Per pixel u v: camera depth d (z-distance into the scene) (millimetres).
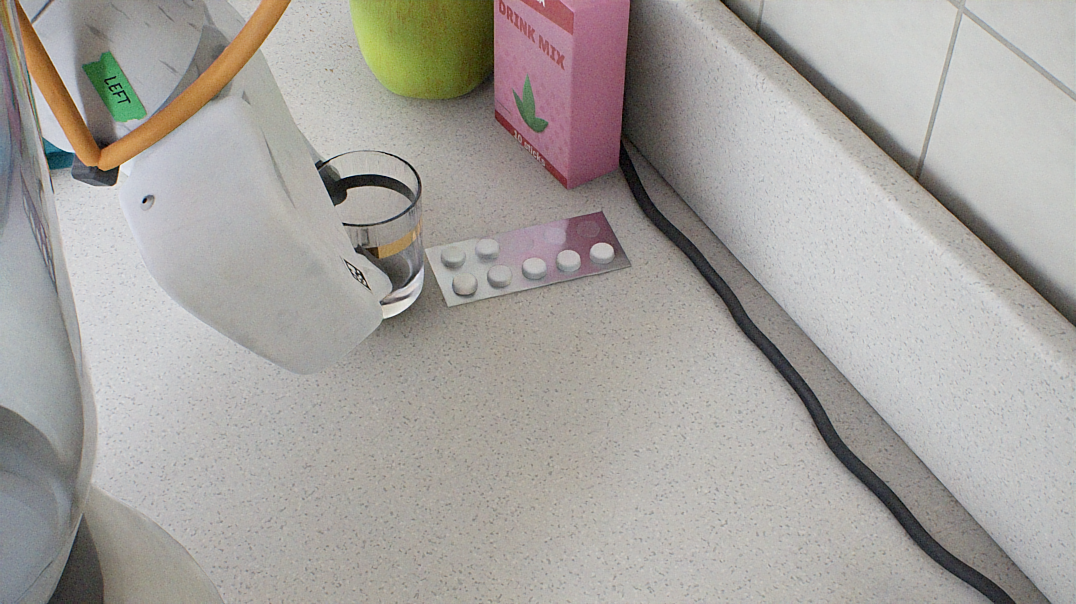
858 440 593
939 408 558
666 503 569
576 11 625
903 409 581
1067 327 499
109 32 471
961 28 518
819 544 557
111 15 471
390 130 725
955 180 549
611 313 640
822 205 583
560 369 616
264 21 447
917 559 553
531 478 576
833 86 599
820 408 596
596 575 545
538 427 594
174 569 389
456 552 551
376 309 513
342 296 498
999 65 507
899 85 560
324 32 781
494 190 695
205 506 564
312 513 563
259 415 596
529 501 568
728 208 652
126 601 360
